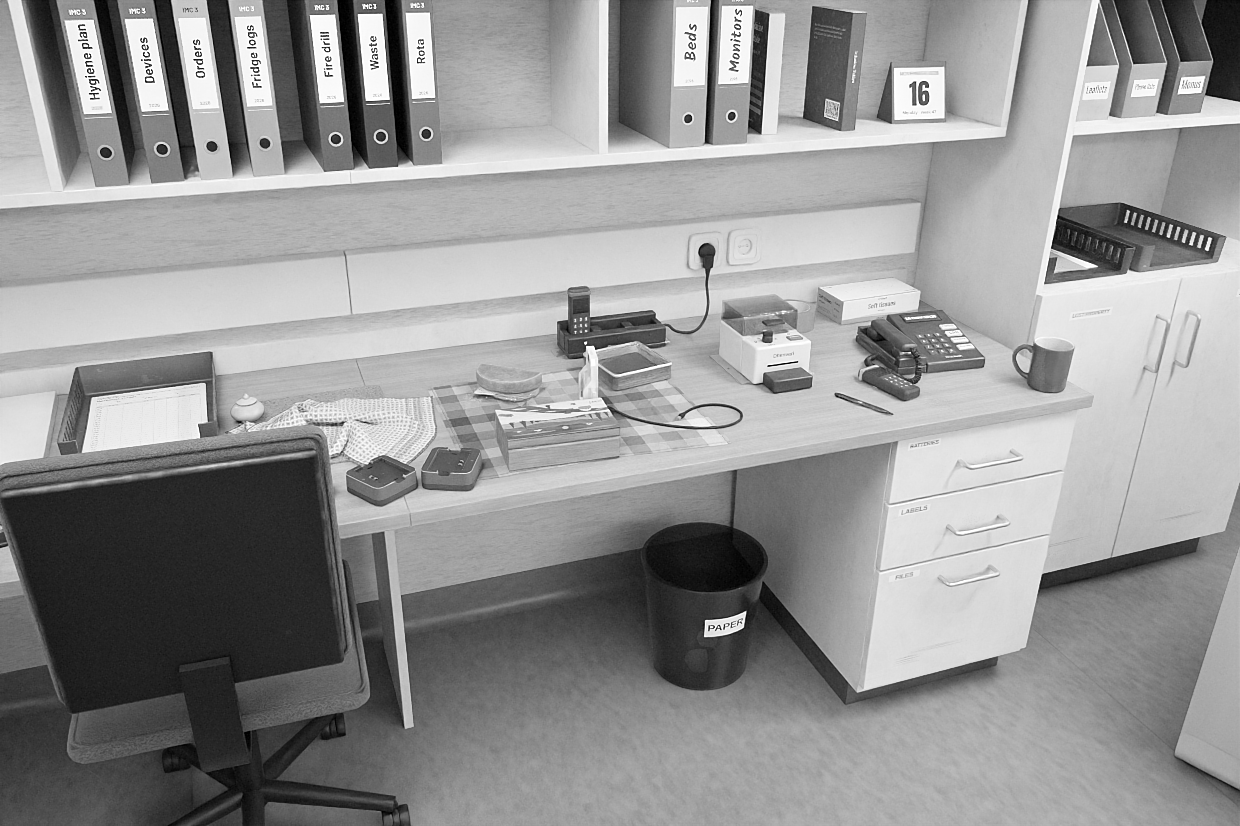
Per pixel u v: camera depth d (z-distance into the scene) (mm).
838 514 2279
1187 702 2415
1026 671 2508
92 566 1431
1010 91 2233
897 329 2293
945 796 2151
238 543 1485
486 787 2161
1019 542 2270
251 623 1560
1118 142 2766
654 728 2321
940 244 2613
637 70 2124
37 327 2002
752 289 2554
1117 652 2575
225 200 2070
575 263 2334
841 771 2211
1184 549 2960
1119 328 2426
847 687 2373
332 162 1821
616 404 2078
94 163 1693
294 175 1800
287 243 2146
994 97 2266
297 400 2072
